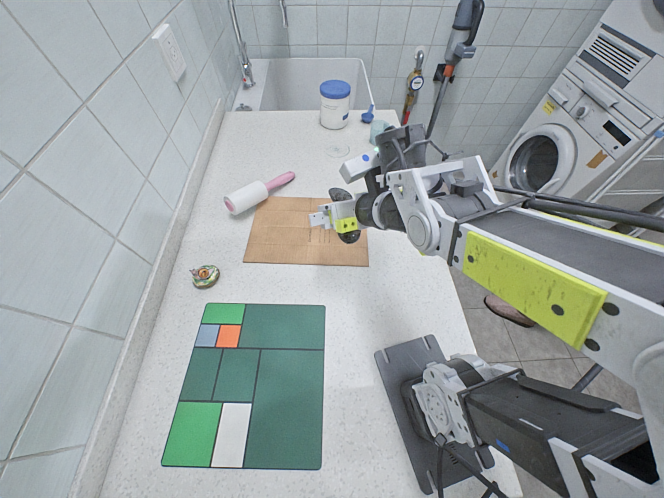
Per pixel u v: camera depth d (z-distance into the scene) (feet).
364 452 1.255
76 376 1.104
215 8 2.782
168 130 1.854
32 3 0.962
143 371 1.439
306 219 2.045
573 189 4.035
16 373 0.884
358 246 1.910
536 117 4.680
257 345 1.520
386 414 1.344
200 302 1.668
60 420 1.028
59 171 1.059
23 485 0.887
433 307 1.671
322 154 2.517
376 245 1.933
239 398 1.369
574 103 3.951
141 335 1.463
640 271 0.388
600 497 0.433
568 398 0.618
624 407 3.846
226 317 1.609
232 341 1.530
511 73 4.495
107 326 1.277
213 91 2.680
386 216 1.070
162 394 1.378
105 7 1.309
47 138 1.014
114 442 1.244
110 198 1.321
